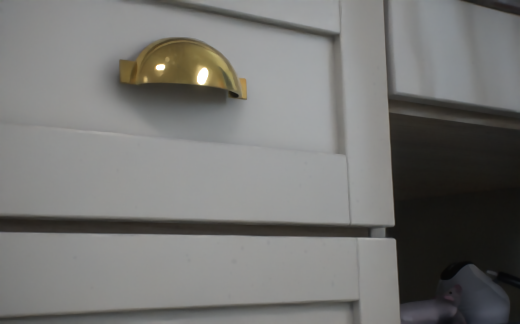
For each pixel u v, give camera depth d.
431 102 0.868
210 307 0.677
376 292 0.784
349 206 0.776
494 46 0.924
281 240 0.724
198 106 0.696
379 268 0.789
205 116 0.699
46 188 0.603
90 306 0.614
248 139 0.723
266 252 0.713
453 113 0.910
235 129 0.716
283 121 0.748
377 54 0.816
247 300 0.697
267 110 0.739
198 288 0.670
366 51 0.807
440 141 1.026
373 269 0.785
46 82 0.619
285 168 0.735
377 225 0.794
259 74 0.737
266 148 0.725
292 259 0.729
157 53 0.654
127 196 0.640
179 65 0.653
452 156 1.142
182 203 0.669
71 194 0.613
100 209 0.626
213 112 0.704
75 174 0.617
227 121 0.712
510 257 1.522
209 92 0.704
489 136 1.006
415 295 1.632
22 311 0.584
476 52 0.905
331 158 0.768
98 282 0.619
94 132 0.630
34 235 0.594
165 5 0.687
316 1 0.775
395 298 0.798
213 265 0.680
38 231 0.620
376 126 0.805
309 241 0.743
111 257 0.627
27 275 0.588
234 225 0.725
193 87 0.695
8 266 0.581
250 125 0.726
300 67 0.766
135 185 0.645
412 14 0.851
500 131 0.978
